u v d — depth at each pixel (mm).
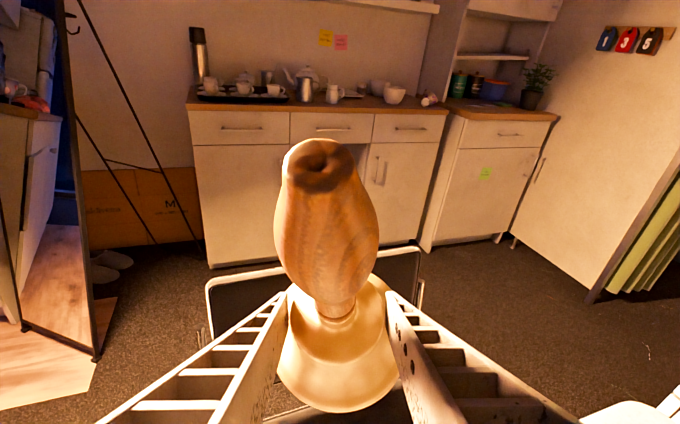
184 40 1565
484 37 2042
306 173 55
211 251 1681
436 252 2152
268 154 1524
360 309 142
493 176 1948
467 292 1831
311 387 169
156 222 1910
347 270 70
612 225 1676
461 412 66
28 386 1168
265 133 1471
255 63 1712
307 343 141
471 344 1514
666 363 1520
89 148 1659
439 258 2095
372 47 1865
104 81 1543
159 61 1574
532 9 1734
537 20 1817
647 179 1521
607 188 1683
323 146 58
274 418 721
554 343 1564
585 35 1717
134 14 1458
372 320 143
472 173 1881
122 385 1202
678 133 1404
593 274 1785
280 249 71
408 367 105
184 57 1598
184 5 1500
